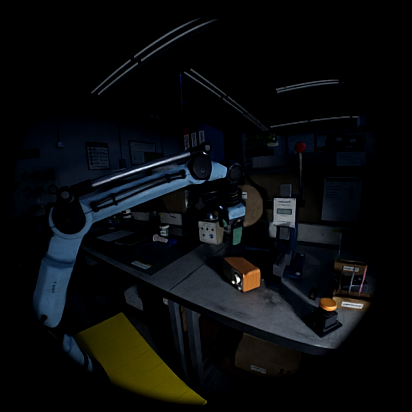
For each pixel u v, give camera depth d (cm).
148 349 45.6
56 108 278.1
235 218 45.8
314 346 36.4
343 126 511.3
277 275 64.9
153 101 469.9
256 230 118.4
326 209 94.6
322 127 550.7
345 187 86.8
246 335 99.4
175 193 160.1
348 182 85.5
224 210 46.4
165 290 66.5
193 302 58.7
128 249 109.7
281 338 41.4
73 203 24.5
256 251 82.7
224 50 287.8
